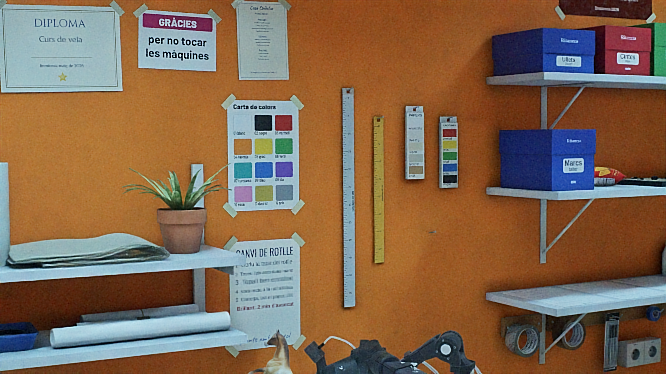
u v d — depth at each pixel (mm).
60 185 2323
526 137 2784
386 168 2763
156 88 2427
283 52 2590
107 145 2374
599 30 2817
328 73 2659
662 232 3313
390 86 2757
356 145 2712
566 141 2708
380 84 2741
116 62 2373
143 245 2141
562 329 3020
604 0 3132
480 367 2960
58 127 2314
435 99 2833
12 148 2265
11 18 2248
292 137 2614
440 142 2832
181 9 2448
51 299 2325
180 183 2469
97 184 2367
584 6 3092
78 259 2069
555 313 2670
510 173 2862
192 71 2470
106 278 2388
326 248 2682
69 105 2324
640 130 3239
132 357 2430
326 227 2679
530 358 3054
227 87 2519
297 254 2638
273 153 2589
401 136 2782
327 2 2647
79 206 2348
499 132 2899
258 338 2594
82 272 2058
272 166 2590
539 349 3067
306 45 2623
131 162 2405
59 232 2327
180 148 2465
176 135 2458
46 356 2030
